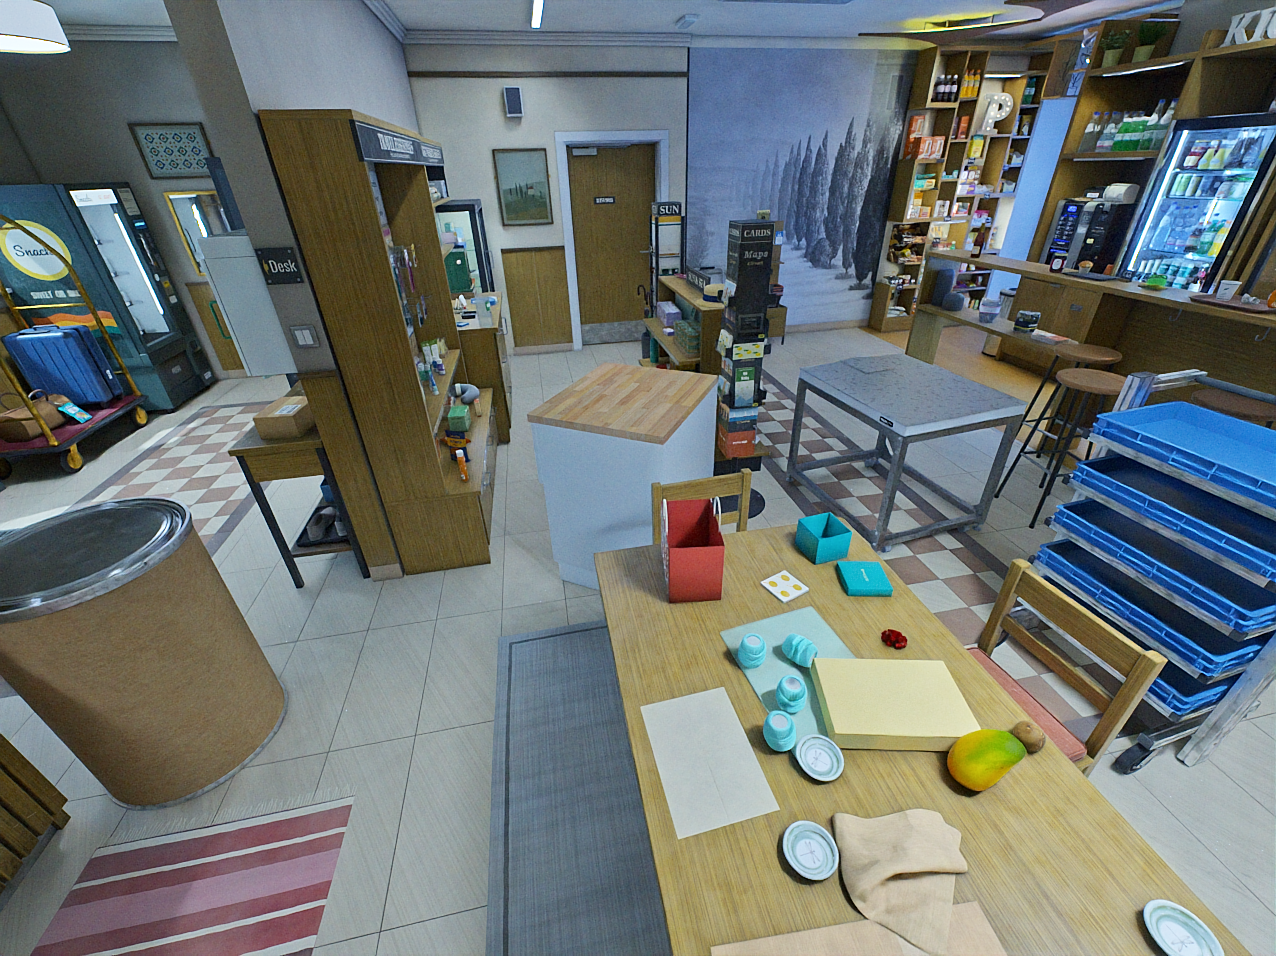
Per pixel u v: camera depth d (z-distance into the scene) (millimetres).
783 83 5382
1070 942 864
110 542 1635
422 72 4766
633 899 1565
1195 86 3767
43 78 4325
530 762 1934
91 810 1827
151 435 4492
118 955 1480
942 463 3768
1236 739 1952
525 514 3332
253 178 1900
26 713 2168
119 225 4572
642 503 2329
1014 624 1625
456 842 1714
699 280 3474
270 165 1895
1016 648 2336
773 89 5391
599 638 2434
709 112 5377
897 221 6106
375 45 3688
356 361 2274
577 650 2377
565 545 2656
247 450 2374
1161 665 1265
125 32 4260
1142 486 1877
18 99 4354
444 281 3524
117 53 4340
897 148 5906
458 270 4516
